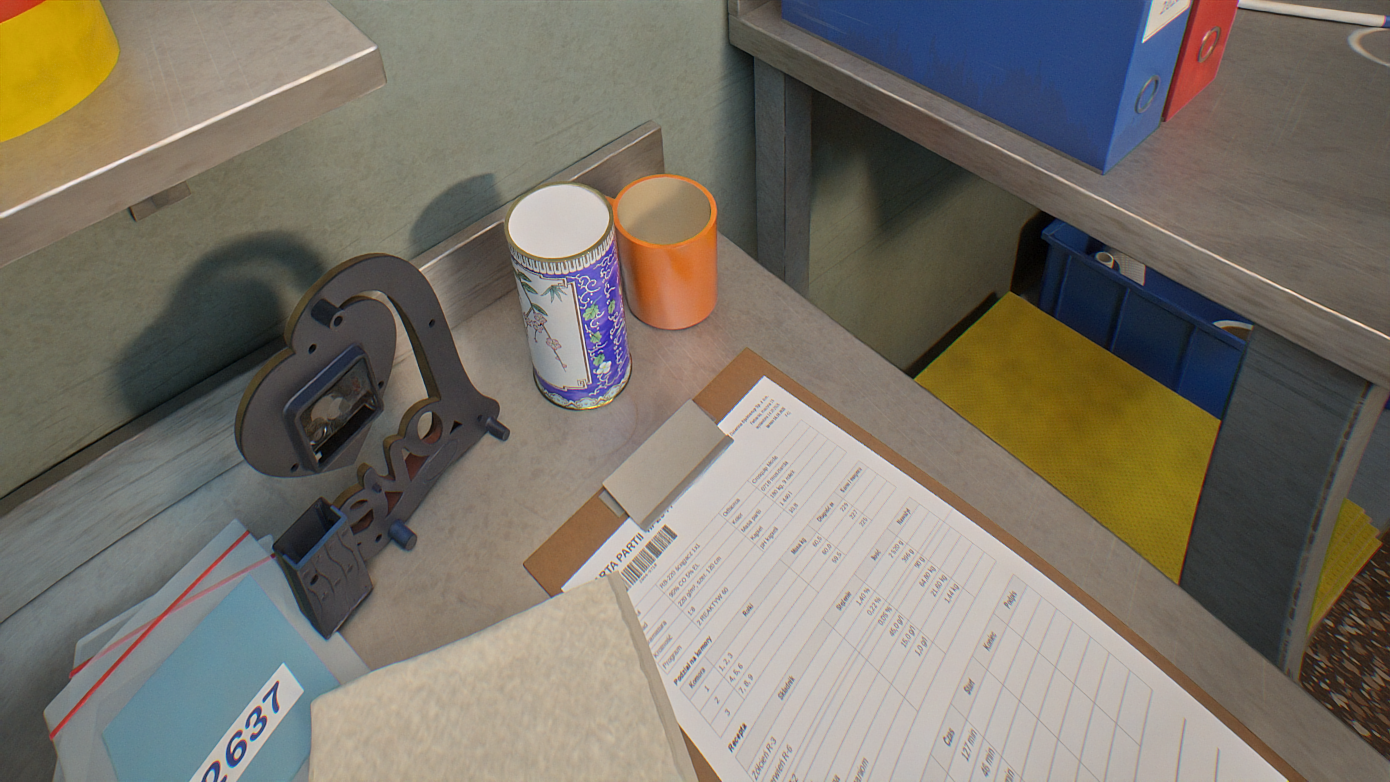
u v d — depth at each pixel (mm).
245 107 370
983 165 665
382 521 597
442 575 587
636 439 653
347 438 543
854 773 483
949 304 1439
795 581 554
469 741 507
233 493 655
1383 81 664
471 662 535
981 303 1522
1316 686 1291
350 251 690
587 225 627
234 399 651
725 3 846
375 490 579
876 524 577
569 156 796
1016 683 507
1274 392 569
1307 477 582
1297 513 598
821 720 498
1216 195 586
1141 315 1353
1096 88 590
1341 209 570
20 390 573
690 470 622
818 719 499
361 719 514
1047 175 622
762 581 557
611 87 796
